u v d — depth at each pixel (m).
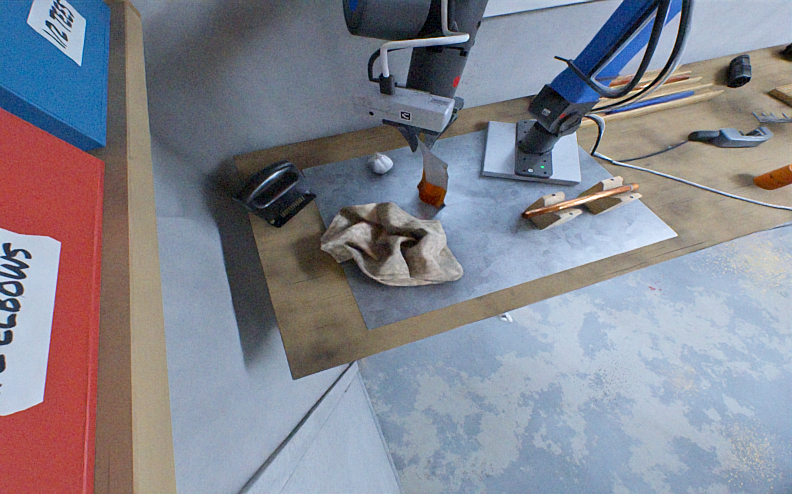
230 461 0.309
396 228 0.411
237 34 0.355
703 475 0.961
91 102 0.173
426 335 0.386
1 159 0.110
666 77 0.310
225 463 0.302
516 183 0.513
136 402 0.105
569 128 0.421
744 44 0.710
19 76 0.134
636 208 0.487
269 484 0.334
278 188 0.407
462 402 1.064
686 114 0.608
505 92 0.618
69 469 0.089
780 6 0.609
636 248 0.451
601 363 1.130
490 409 1.054
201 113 0.448
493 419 1.038
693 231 0.466
